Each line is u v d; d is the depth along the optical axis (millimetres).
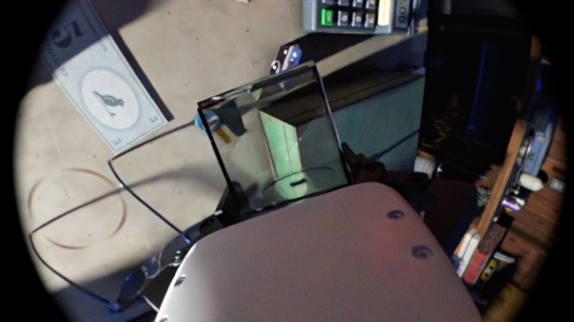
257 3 267
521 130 1140
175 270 120
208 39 254
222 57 270
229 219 146
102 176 245
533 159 1310
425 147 2225
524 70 1474
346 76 382
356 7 306
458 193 96
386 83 331
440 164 2111
